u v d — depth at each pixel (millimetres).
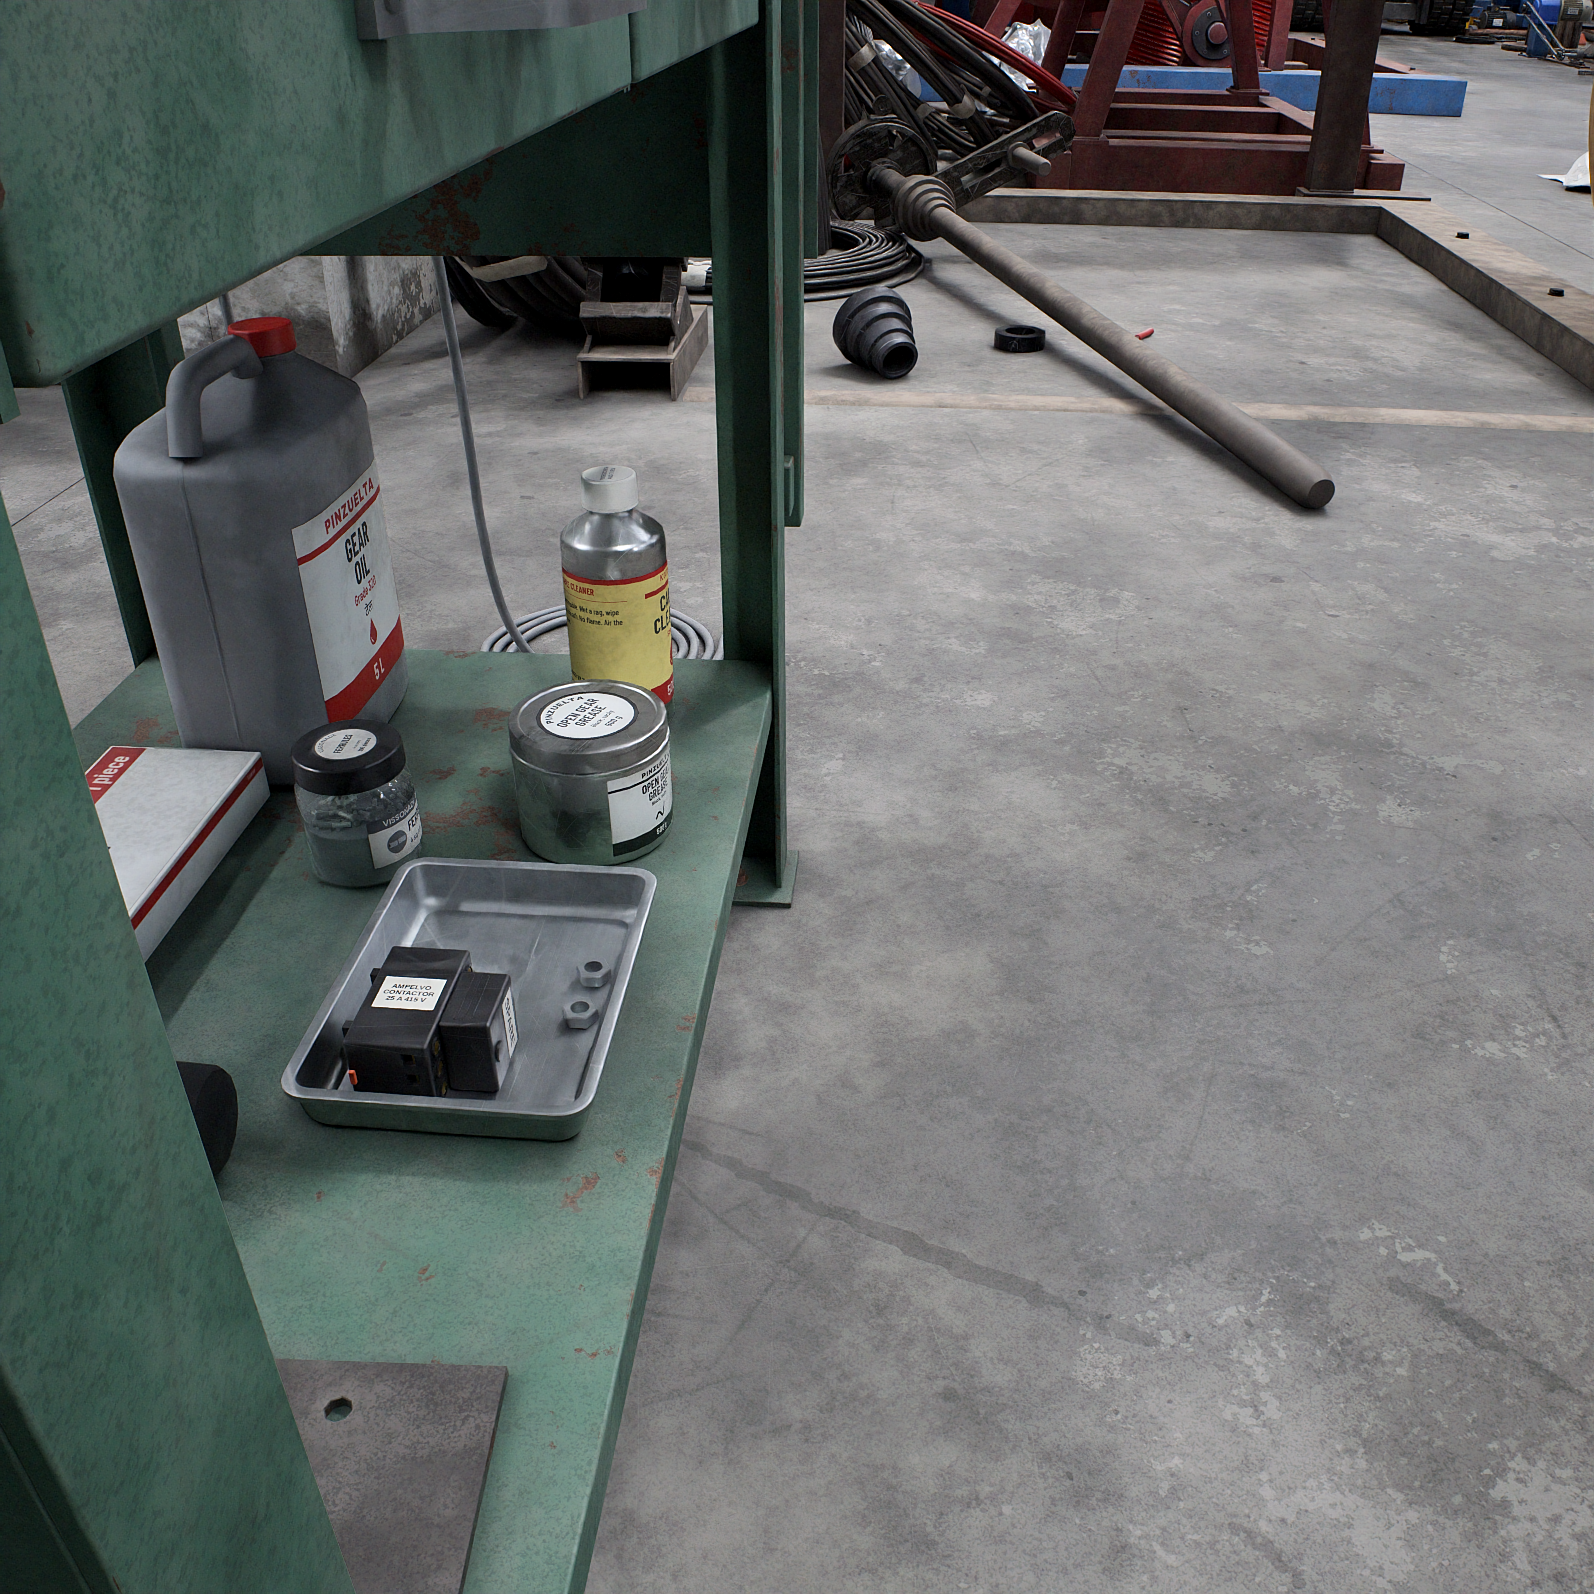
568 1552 520
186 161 206
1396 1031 1063
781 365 1012
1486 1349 822
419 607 1721
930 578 1790
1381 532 1931
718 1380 811
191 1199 207
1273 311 3034
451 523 1959
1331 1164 949
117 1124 186
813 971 1128
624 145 1010
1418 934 1165
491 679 1121
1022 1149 964
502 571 1814
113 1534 187
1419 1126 978
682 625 1653
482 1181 677
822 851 1271
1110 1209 918
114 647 1633
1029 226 3868
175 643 923
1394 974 1121
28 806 164
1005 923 1181
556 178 1026
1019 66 4228
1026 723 1471
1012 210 3892
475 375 2598
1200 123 5160
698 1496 749
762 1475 760
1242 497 2044
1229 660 1595
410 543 1897
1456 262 3234
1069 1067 1033
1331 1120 985
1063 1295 860
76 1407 177
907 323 2557
